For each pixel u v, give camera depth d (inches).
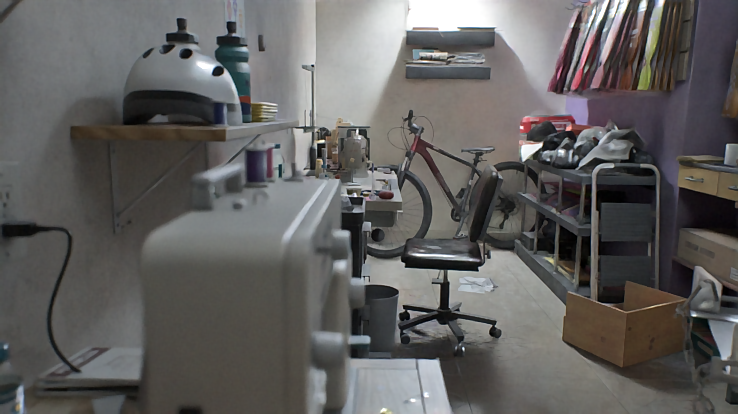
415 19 185.03
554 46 185.91
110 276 41.54
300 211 19.65
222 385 15.97
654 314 104.91
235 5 76.19
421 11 184.61
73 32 36.12
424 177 193.25
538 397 91.73
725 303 121.69
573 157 138.20
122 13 42.91
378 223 100.05
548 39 185.58
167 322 15.70
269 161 26.98
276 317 15.64
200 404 16.07
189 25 58.00
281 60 113.31
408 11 184.01
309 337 16.05
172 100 36.48
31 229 27.54
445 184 179.85
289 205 20.84
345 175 129.17
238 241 15.72
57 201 34.55
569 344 112.79
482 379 97.49
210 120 38.28
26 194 31.53
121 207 43.12
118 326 42.99
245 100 49.15
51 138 33.83
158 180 41.49
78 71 36.75
